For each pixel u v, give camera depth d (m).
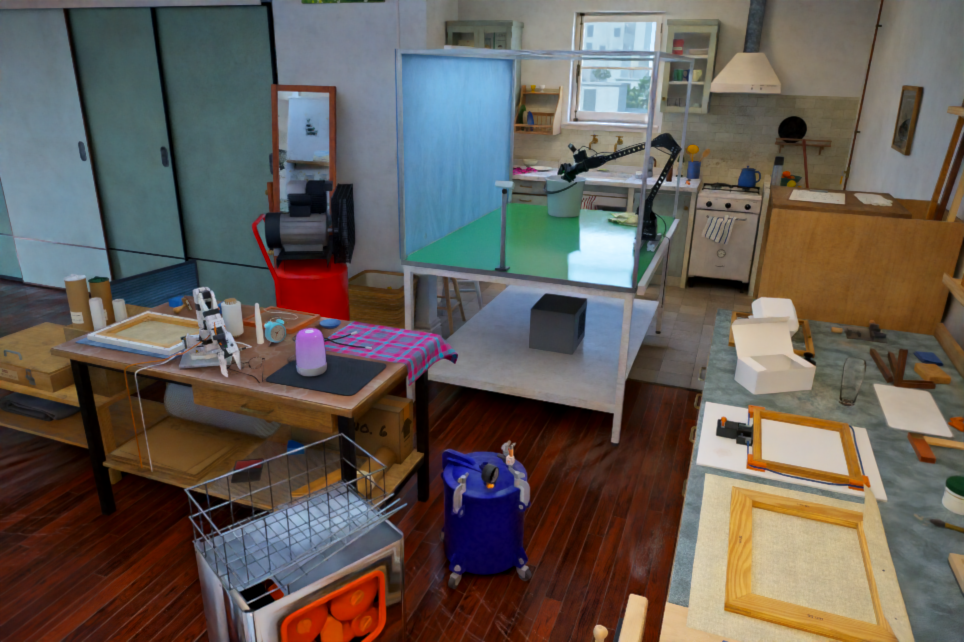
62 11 4.738
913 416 1.960
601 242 3.963
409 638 2.279
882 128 4.426
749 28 5.558
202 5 4.304
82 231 5.351
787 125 5.783
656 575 2.583
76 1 4.634
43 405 3.271
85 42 4.792
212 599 1.629
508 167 4.970
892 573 1.316
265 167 4.634
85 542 2.706
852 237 2.611
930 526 1.491
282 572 1.565
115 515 2.870
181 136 4.798
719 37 5.784
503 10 6.334
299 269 3.626
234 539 1.652
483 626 2.334
